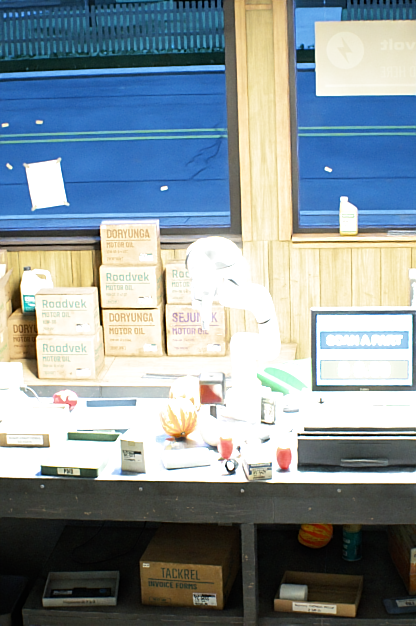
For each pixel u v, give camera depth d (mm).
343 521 3616
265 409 4055
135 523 4465
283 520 3637
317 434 3669
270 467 3618
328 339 3880
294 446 3858
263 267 7416
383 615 3766
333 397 3800
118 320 7316
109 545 4327
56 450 3858
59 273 7576
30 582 4586
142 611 3854
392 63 7070
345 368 3882
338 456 3664
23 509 3730
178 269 7227
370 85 7120
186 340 7297
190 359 7262
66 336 6950
